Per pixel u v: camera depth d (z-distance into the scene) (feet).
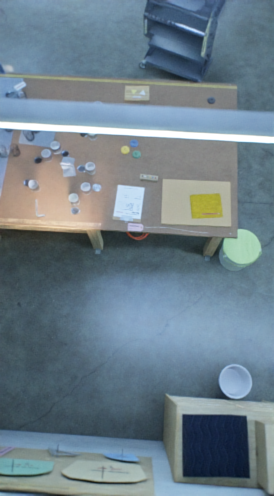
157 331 12.942
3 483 6.258
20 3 17.246
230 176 11.390
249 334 12.909
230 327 12.979
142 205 11.103
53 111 4.058
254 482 7.372
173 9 13.107
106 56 16.363
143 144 11.716
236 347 12.784
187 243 13.868
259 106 15.605
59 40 16.621
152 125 4.016
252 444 7.568
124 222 10.959
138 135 11.810
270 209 14.259
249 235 12.701
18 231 14.012
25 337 12.888
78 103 4.088
